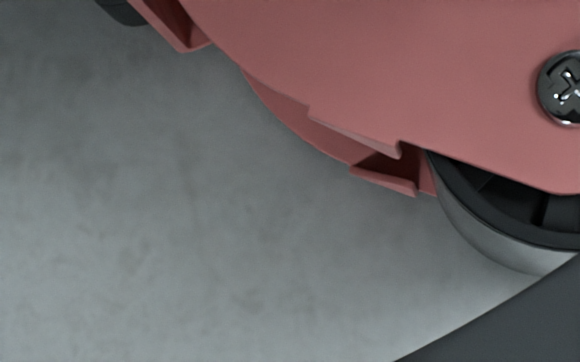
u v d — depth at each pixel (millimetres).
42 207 257
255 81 248
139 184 255
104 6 226
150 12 223
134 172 255
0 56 262
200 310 250
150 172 255
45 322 255
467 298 243
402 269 245
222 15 191
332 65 188
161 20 230
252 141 252
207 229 252
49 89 260
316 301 247
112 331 252
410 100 186
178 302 251
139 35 258
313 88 188
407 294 245
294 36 189
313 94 188
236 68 254
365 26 188
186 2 192
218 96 254
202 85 255
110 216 255
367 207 247
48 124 259
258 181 251
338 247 248
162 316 251
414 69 186
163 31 234
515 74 184
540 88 182
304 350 246
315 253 248
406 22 187
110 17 260
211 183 253
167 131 255
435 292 244
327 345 246
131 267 253
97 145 257
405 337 244
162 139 255
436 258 244
